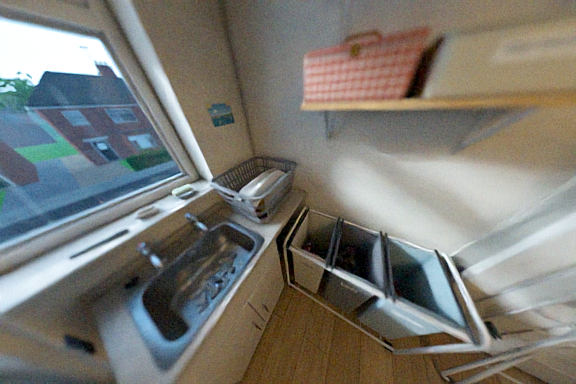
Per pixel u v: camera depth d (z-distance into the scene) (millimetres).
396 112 496
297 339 914
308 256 680
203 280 639
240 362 698
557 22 212
